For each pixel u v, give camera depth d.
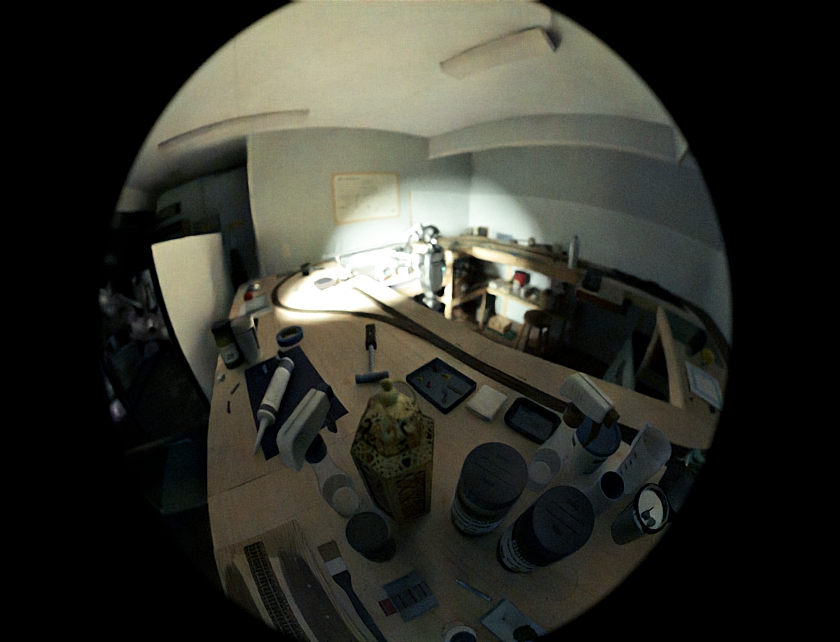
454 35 0.514
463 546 0.241
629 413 0.386
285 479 0.331
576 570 0.152
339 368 0.643
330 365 0.655
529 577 0.172
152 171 0.682
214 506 0.229
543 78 0.713
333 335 0.810
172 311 0.515
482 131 1.701
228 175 1.736
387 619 0.139
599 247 1.801
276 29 0.288
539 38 0.367
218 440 0.370
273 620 0.088
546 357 2.304
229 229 1.966
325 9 0.278
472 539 0.250
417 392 0.555
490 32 0.453
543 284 2.544
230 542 0.183
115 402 0.383
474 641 0.075
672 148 0.487
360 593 0.173
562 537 0.129
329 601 0.148
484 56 0.599
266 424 0.413
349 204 2.014
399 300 1.071
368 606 0.156
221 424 0.413
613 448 0.253
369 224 2.235
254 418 0.451
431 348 0.721
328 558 0.211
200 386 0.629
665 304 0.974
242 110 0.782
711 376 0.332
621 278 1.384
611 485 0.218
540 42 0.388
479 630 0.114
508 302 3.075
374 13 0.360
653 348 1.119
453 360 0.662
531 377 0.570
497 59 0.602
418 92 1.130
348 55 0.628
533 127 1.315
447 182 2.672
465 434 0.437
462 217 3.046
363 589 0.180
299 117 1.127
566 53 0.422
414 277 1.966
